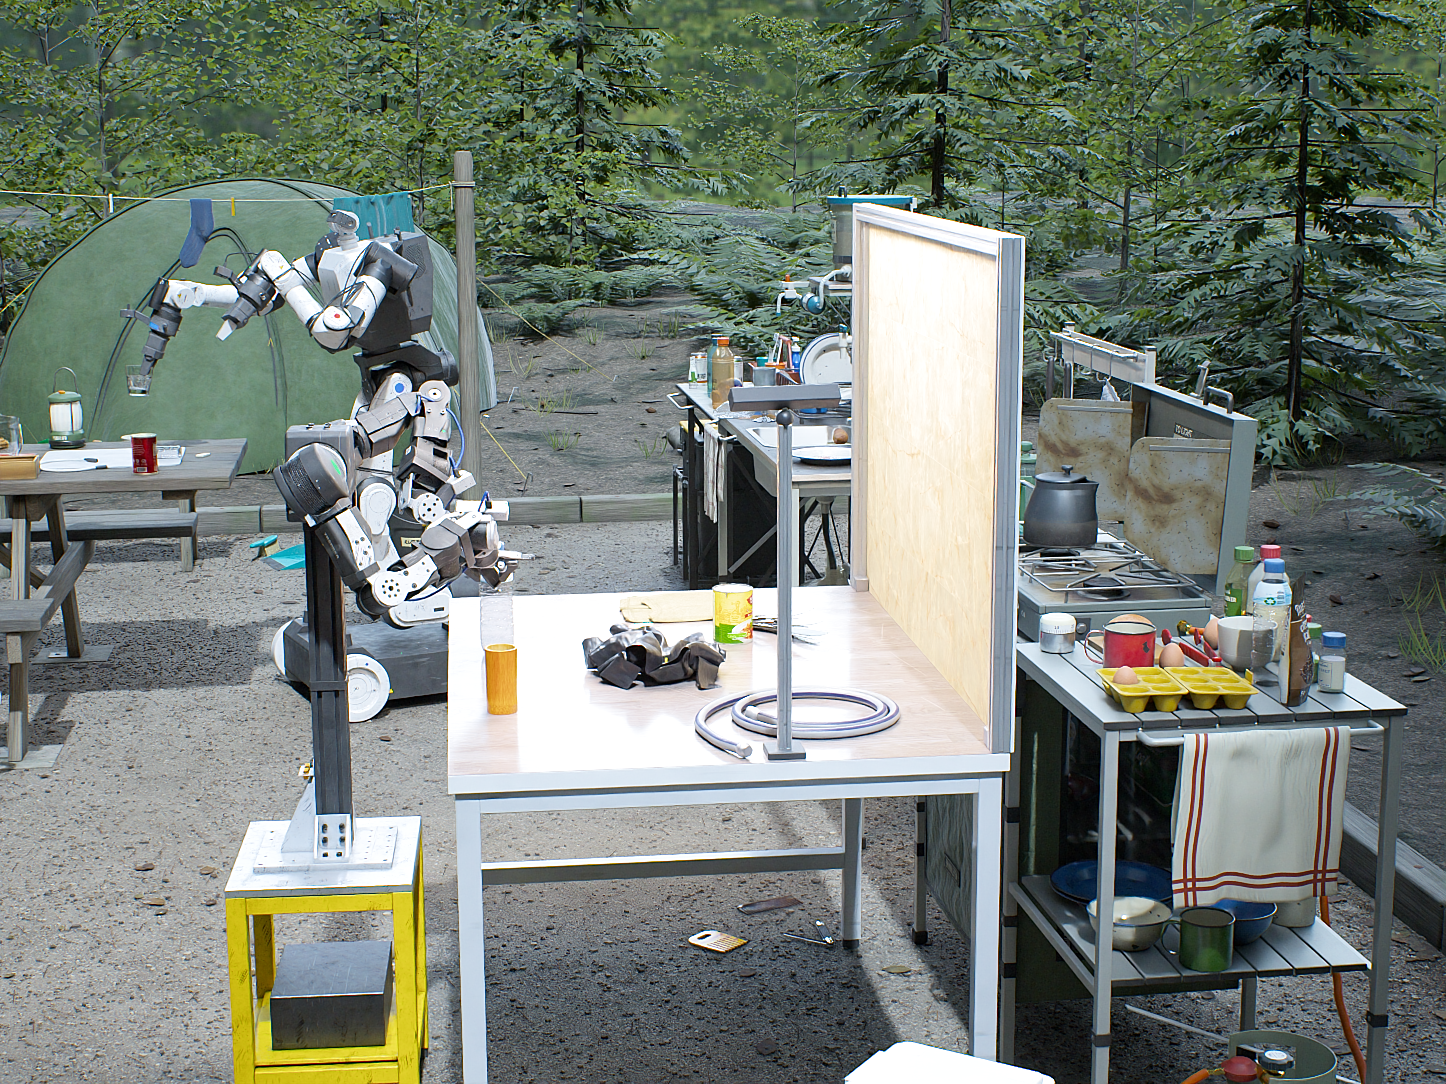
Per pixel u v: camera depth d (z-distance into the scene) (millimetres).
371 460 6565
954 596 3731
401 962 3752
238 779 5886
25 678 6159
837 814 5574
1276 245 10378
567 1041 4220
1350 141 10269
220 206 11472
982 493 3509
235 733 6325
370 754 6118
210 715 6525
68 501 10003
